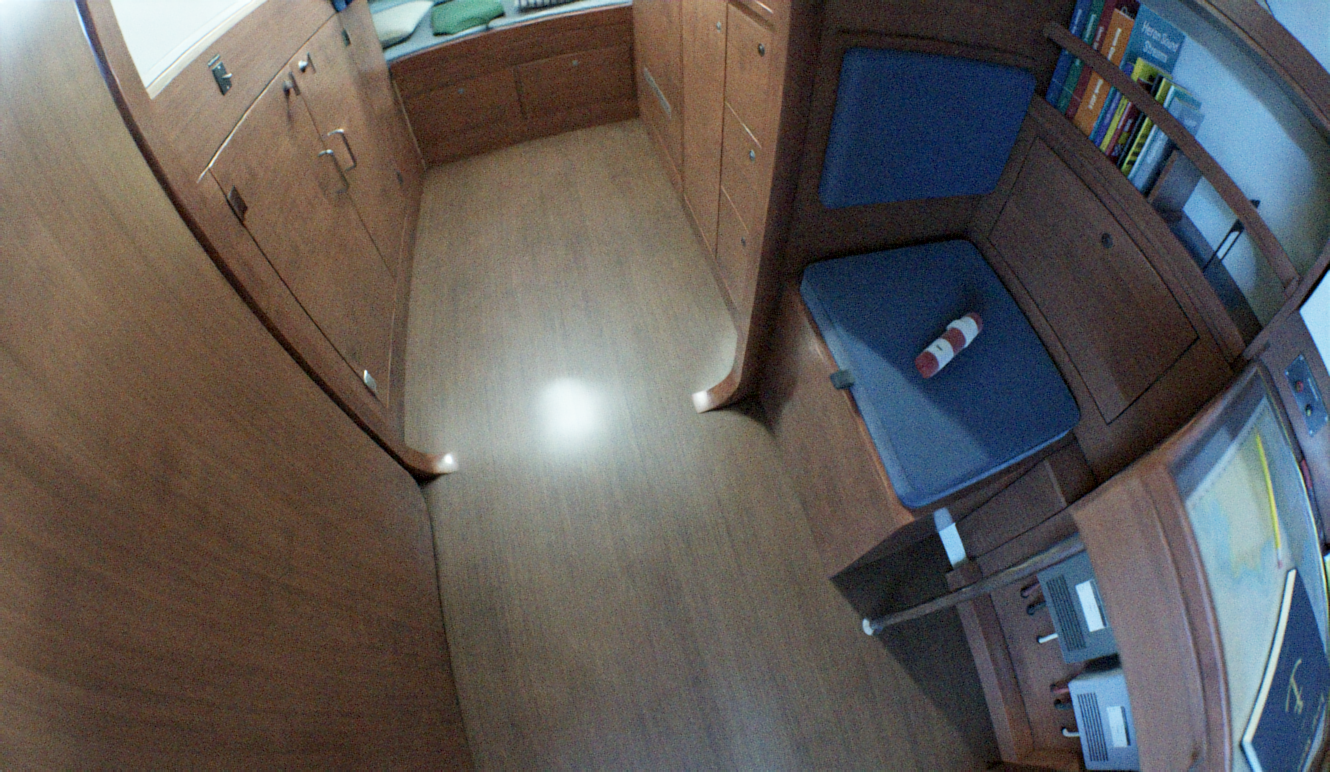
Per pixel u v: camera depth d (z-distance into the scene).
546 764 0.816
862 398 0.737
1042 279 0.730
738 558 1.052
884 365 0.730
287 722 0.376
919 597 0.973
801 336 0.902
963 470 0.638
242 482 0.467
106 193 0.245
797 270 0.905
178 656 0.258
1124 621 0.276
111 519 0.230
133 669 0.189
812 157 0.690
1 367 0.109
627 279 1.475
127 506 0.258
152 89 0.330
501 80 1.648
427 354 1.362
